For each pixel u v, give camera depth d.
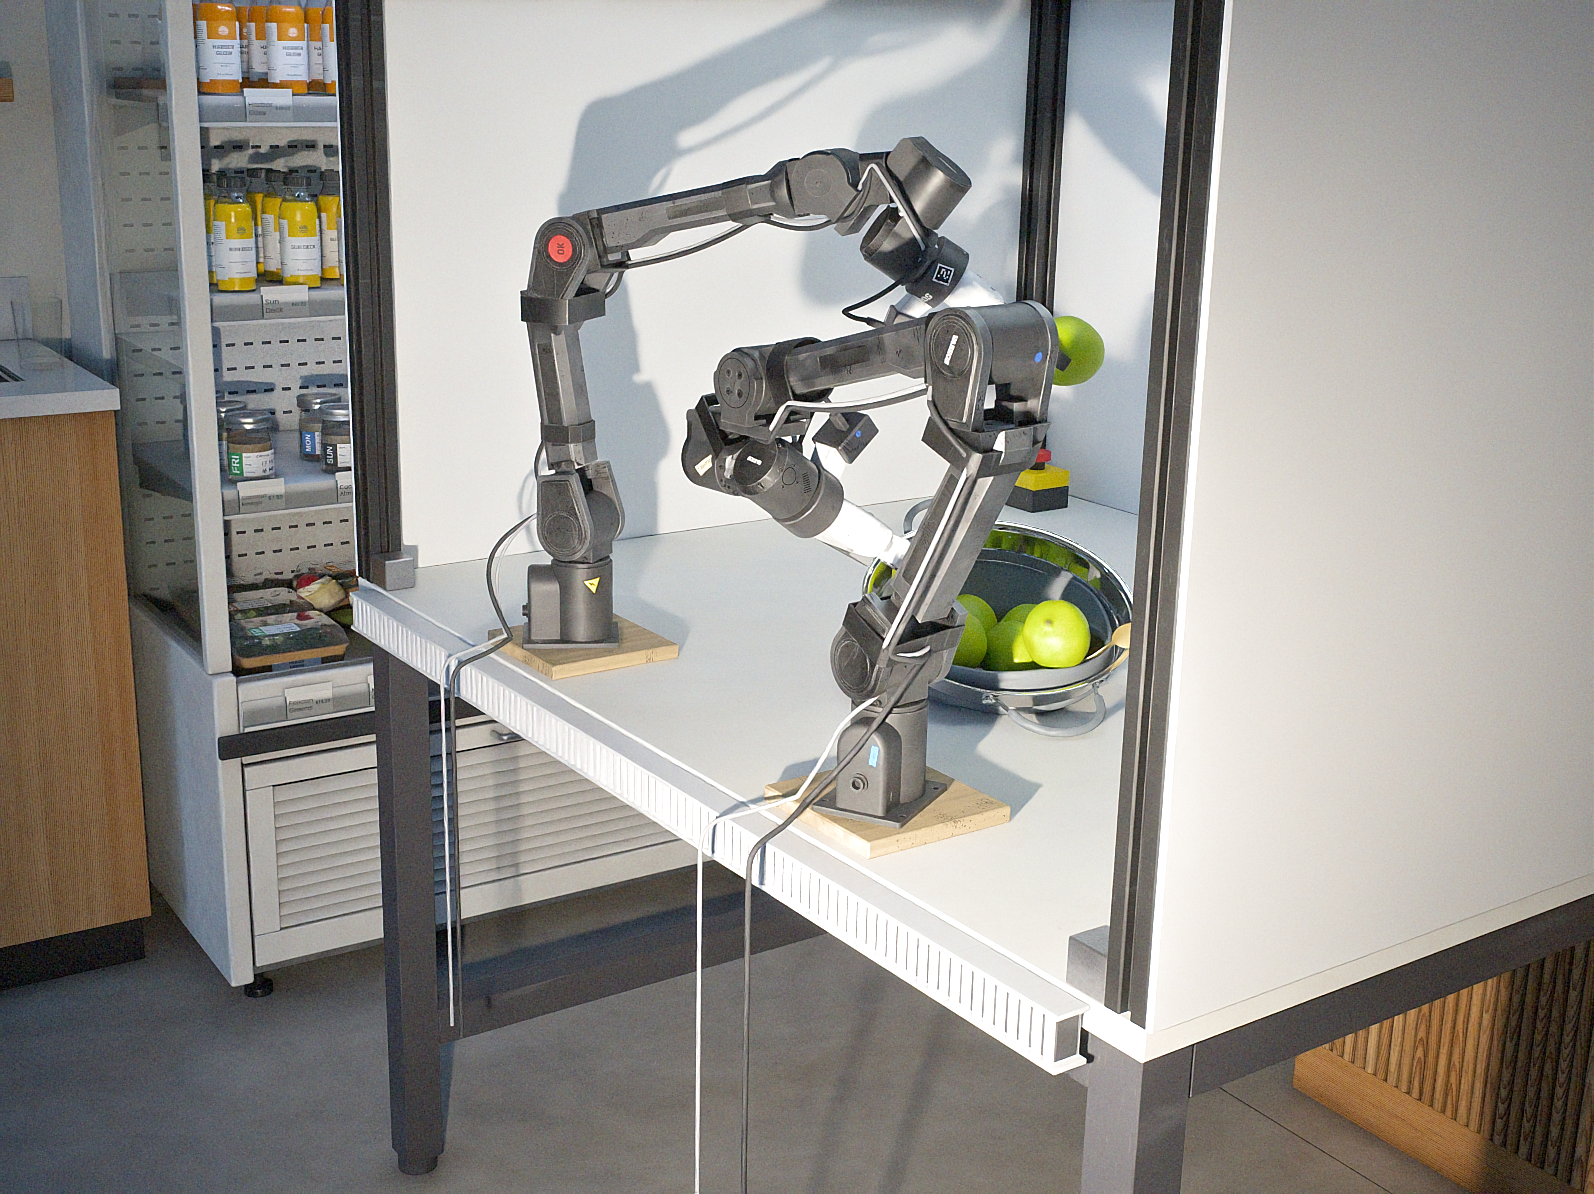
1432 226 1.241
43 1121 2.595
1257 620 1.233
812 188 1.793
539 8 2.275
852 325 2.644
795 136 2.520
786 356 1.599
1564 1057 2.355
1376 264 1.219
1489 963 1.513
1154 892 1.248
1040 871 1.520
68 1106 2.632
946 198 1.765
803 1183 2.492
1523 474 1.361
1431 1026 2.524
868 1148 2.575
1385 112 1.190
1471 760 1.406
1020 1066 2.792
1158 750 1.227
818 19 2.499
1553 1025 2.363
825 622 2.168
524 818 3.075
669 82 2.396
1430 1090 2.543
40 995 2.934
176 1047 2.792
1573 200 1.320
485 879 3.056
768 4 2.451
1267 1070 2.797
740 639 2.099
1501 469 1.344
